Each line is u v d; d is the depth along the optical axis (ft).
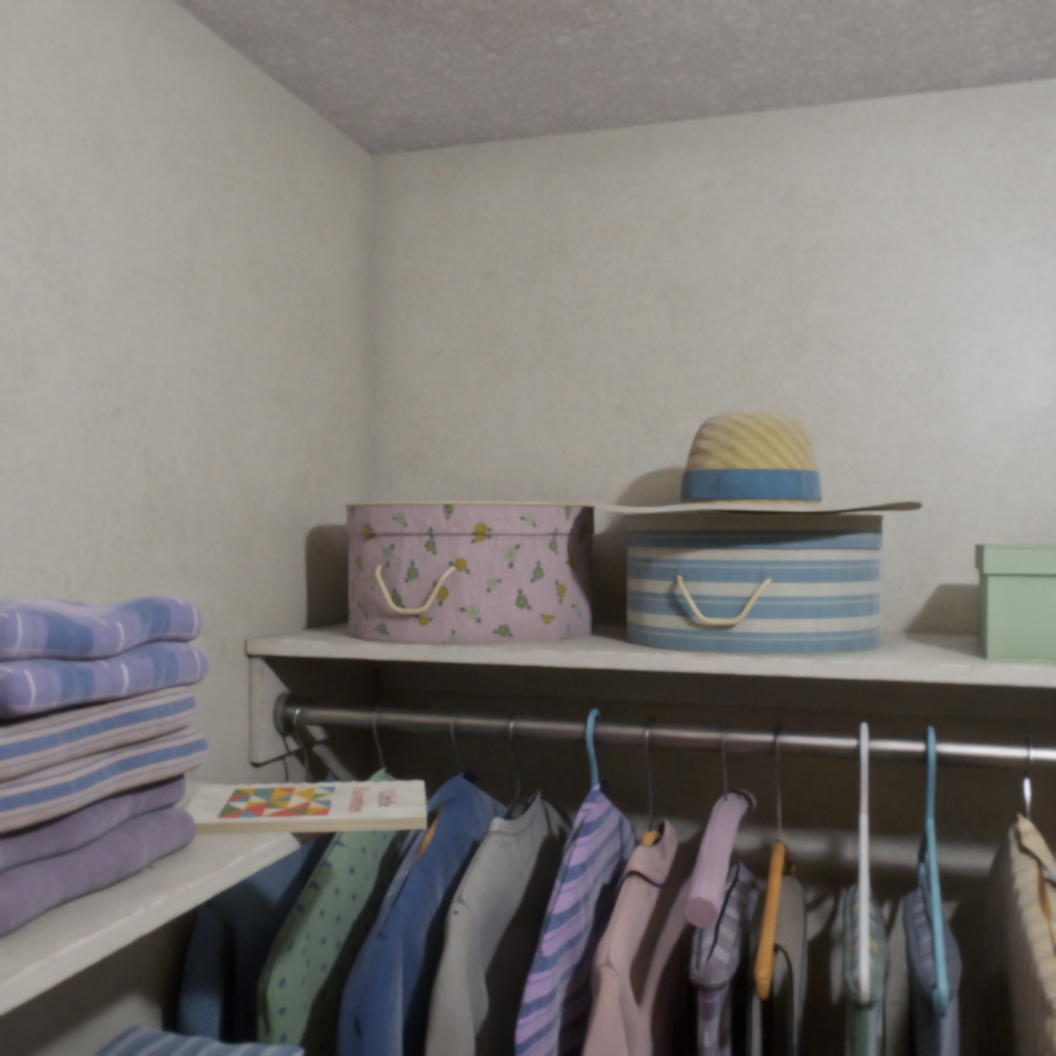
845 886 4.781
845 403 4.778
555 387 5.179
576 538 4.376
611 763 5.099
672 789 5.012
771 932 3.448
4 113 3.119
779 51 4.276
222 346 4.191
